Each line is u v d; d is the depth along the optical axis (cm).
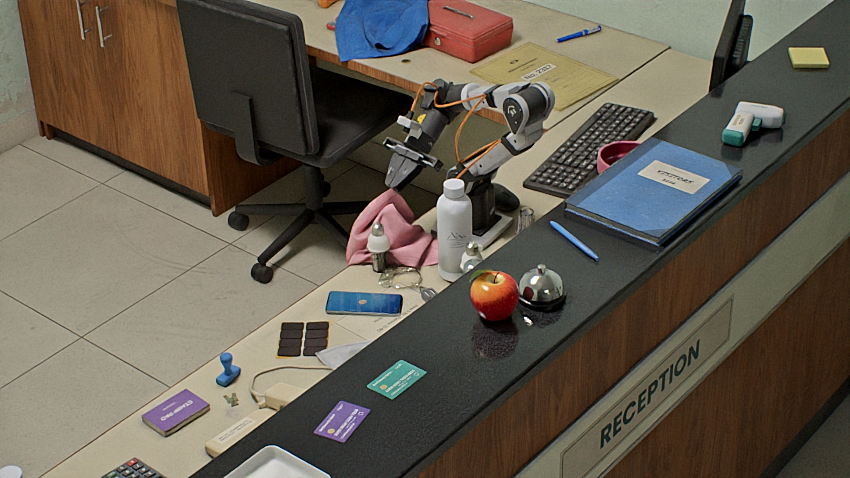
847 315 384.0
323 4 440.8
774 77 331.0
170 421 288.7
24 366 431.1
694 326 308.5
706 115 317.7
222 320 447.2
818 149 331.8
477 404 242.5
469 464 255.0
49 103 524.8
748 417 351.5
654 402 305.1
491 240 338.1
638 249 277.4
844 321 383.7
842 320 382.2
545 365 253.6
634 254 276.1
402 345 255.8
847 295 378.9
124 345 438.3
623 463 304.2
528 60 409.7
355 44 420.7
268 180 507.9
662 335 298.7
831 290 368.2
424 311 263.5
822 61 334.6
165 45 468.1
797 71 333.1
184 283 463.3
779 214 326.0
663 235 279.6
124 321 448.0
